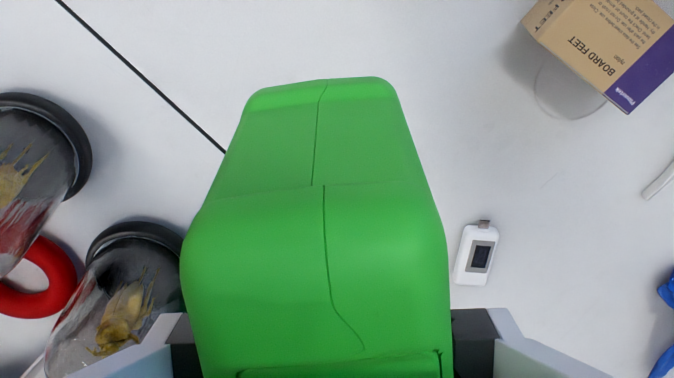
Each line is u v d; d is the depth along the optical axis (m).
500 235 0.473
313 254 0.101
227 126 0.421
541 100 0.414
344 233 0.102
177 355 0.126
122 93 0.408
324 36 0.389
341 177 0.125
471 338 0.125
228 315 0.103
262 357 0.107
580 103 0.415
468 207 0.459
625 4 0.340
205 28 0.385
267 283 0.101
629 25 0.346
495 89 0.409
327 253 0.101
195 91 0.408
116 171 0.439
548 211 0.462
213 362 0.109
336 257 0.101
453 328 0.130
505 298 0.507
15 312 0.483
